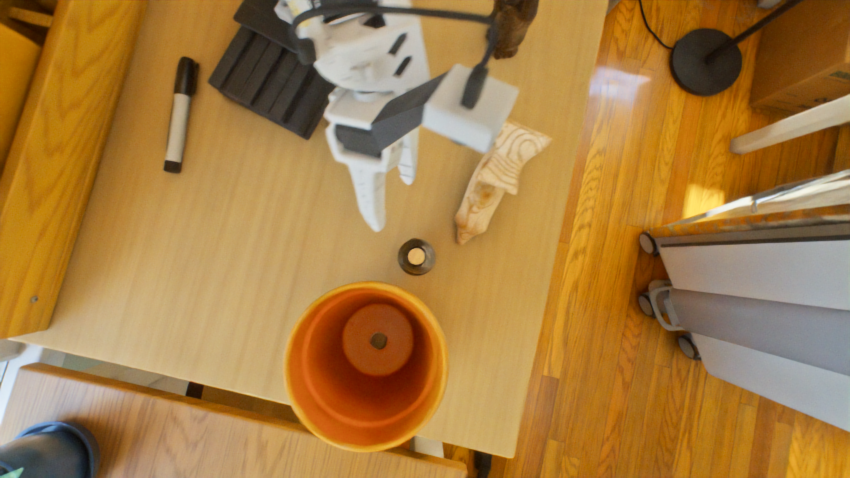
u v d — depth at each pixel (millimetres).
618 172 1370
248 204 488
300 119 456
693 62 1380
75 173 460
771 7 1421
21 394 584
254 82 459
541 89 502
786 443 1302
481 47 506
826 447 1302
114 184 489
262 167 492
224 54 461
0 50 378
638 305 1334
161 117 496
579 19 510
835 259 631
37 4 428
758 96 1354
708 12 1419
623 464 1292
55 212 448
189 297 478
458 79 203
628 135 1380
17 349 635
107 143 493
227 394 1001
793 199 952
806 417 1309
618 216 1357
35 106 404
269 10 460
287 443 581
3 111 392
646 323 1329
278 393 470
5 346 614
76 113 445
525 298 481
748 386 915
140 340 474
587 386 1311
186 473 576
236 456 579
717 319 913
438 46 506
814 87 1215
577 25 510
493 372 474
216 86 459
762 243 749
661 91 1394
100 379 599
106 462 577
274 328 476
